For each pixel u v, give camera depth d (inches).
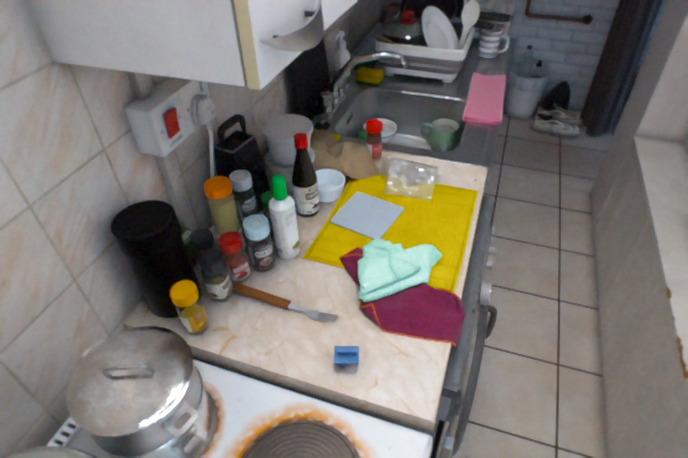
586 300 80.11
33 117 23.90
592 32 117.32
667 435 46.15
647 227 64.07
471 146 50.93
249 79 21.07
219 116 40.40
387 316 33.60
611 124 118.61
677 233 60.19
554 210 98.27
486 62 68.50
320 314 33.90
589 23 114.14
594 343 73.59
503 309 79.12
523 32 122.65
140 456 24.27
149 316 34.29
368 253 37.21
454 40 66.35
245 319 33.91
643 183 68.93
